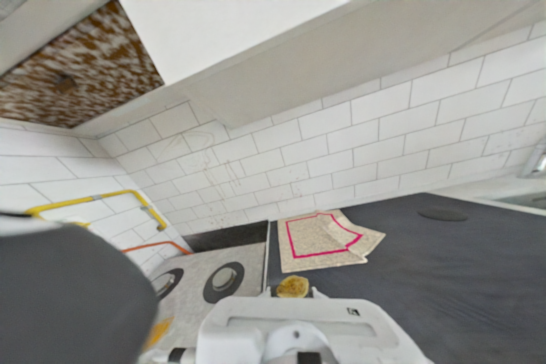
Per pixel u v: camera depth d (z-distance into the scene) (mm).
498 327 169
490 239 279
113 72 295
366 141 472
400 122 439
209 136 496
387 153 487
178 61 174
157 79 344
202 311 328
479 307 190
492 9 232
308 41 191
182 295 393
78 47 234
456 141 455
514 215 319
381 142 471
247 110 359
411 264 274
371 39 222
